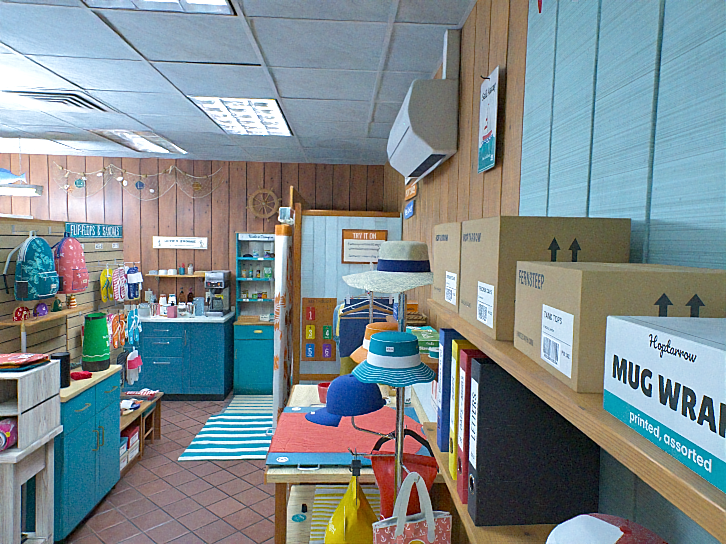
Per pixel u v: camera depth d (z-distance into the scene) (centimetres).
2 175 602.8
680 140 76.4
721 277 54.6
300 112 373.6
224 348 572.3
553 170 120.9
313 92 322.6
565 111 115.3
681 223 75.7
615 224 83.5
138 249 616.6
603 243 83.7
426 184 304.1
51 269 313.7
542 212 127.0
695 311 54.8
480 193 184.1
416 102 220.3
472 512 94.0
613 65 95.5
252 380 598.1
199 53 261.0
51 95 341.2
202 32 234.5
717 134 69.1
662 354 40.8
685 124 75.4
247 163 615.5
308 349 420.2
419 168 275.9
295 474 204.5
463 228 107.3
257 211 619.4
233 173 615.5
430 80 220.0
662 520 79.3
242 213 618.8
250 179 616.8
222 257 621.0
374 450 192.6
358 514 164.1
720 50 69.1
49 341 347.3
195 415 532.0
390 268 165.1
